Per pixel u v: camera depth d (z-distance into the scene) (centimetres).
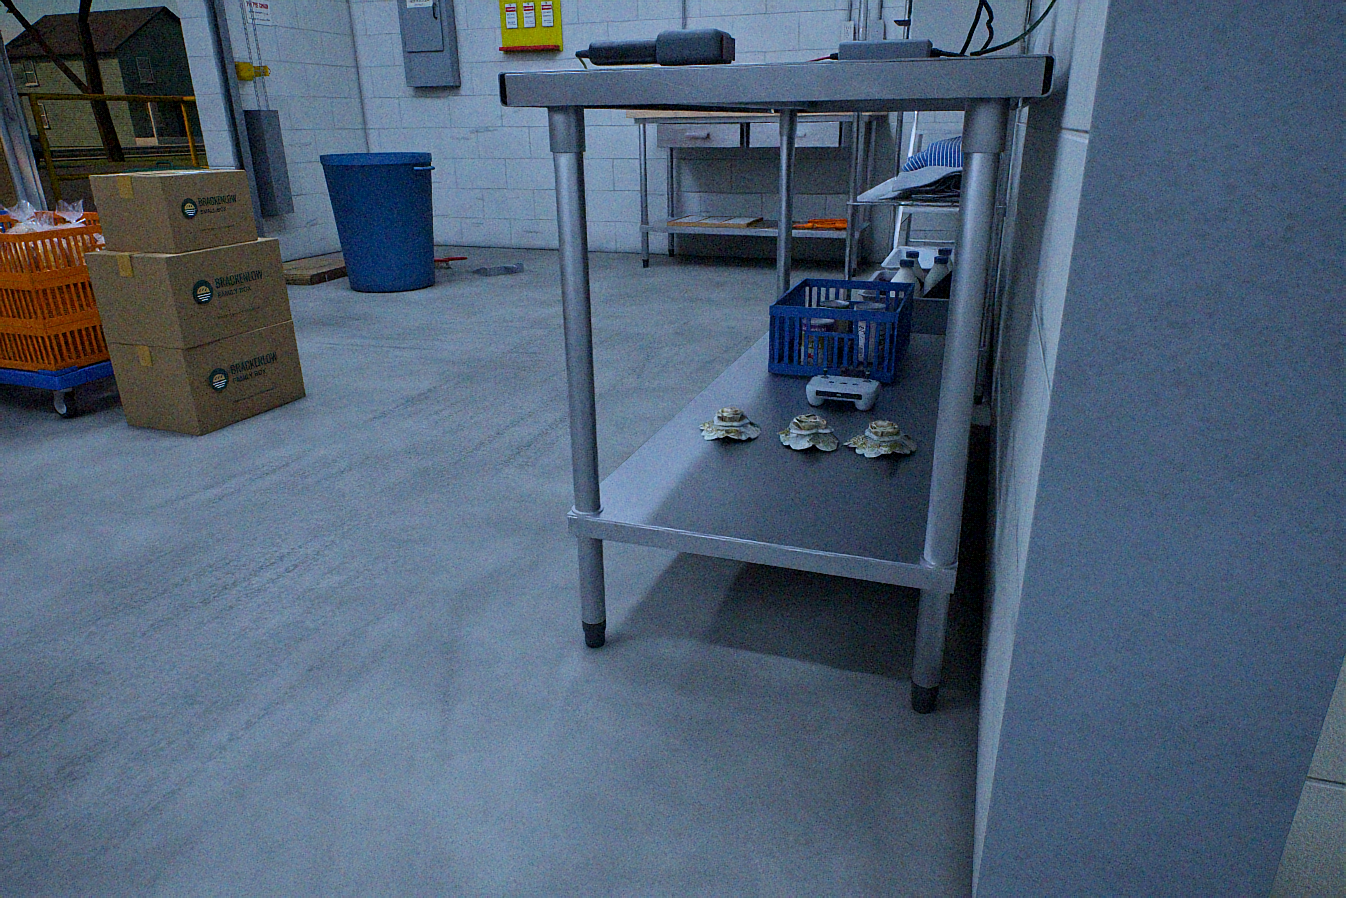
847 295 265.7
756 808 109.6
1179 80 51.9
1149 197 54.5
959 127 488.3
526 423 251.8
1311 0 48.6
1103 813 70.5
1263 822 66.1
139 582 165.9
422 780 114.9
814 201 529.0
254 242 254.0
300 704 130.3
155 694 132.9
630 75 104.6
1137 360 58.0
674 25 521.0
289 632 148.9
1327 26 48.7
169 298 231.1
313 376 301.8
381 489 207.2
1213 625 62.3
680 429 171.1
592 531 134.2
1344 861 86.8
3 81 502.0
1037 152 142.8
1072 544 63.7
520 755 119.3
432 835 105.9
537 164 581.3
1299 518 58.0
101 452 233.0
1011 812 73.3
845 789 112.5
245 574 168.4
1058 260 77.6
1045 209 104.6
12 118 508.2
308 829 107.0
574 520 134.6
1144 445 59.7
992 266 248.9
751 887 98.2
